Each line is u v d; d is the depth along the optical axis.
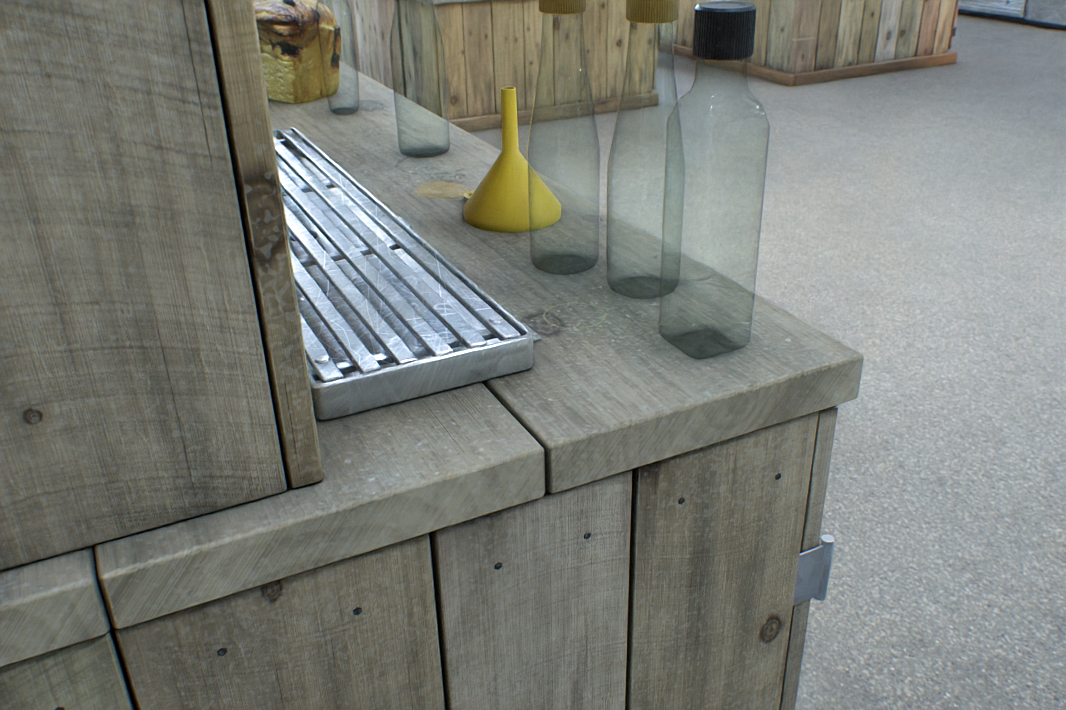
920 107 4.982
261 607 0.501
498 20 4.581
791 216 3.539
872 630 1.657
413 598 0.545
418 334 0.610
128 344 0.433
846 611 1.700
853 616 1.689
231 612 0.494
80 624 0.453
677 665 0.682
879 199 3.691
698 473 0.610
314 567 0.500
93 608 0.452
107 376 0.435
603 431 0.554
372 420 0.568
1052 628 1.653
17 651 0.444
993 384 2.405
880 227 3.418
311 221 0.819
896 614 1.691
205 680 0.504
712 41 0.543
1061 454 2.123
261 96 0.416
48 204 0.395
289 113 1.264
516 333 0.608
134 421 0.449
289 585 0.503
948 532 1.890
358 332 0.663
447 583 0.552
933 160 4.135
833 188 3.822
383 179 0.994
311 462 0.502
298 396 0.483
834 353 0.631
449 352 0.590
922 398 2.351
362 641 0.541
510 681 0.610
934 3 5.762
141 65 0.390
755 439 0.621
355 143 1.123
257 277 0.449
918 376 2.450
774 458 0.637
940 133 4.522
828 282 2.993
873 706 1.510
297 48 1.272
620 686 0.662
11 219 0.391
